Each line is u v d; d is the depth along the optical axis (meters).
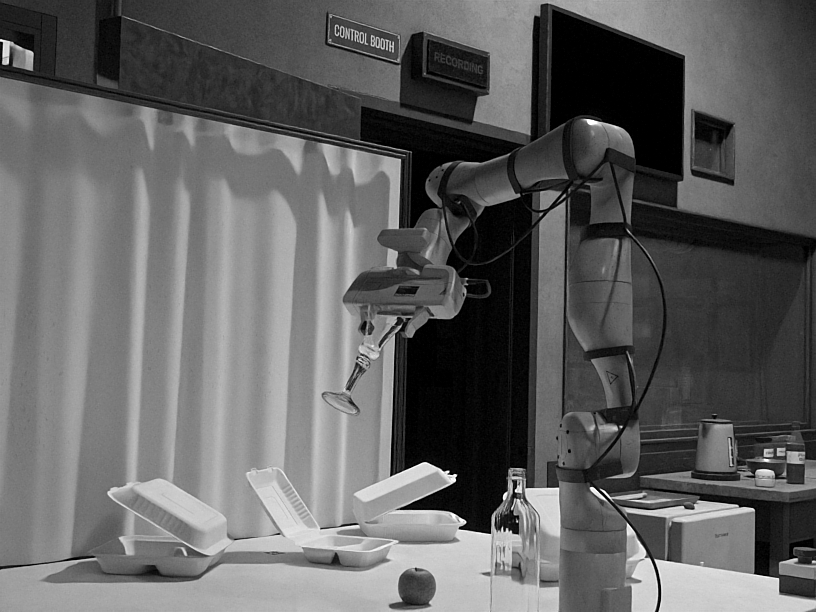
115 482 2.365
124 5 2.864
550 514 2.231
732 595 2.092
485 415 4.179
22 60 2.722
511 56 3.955
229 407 2.595
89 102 2.341
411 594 1.930
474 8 3.819
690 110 4.799
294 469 2.742
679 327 6.263
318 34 3.324
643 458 4.502
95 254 2.354
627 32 4.469
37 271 2.256
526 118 4.010
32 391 2.244
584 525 1.598
